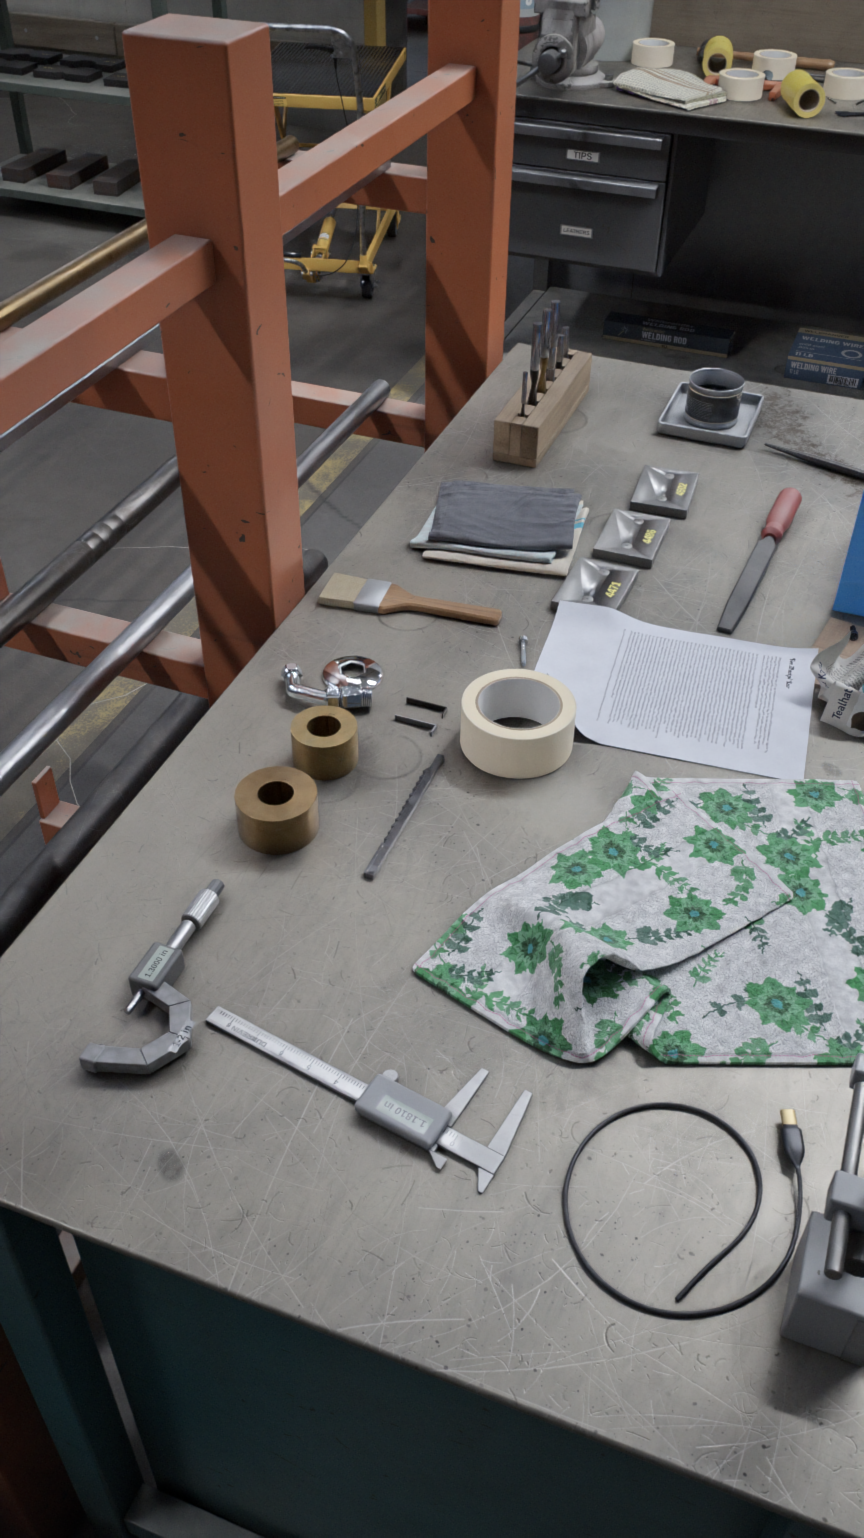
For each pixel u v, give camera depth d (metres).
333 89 4.108
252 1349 1.077
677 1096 0.933
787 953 1.033
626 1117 0.919
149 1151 0.893
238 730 1.243
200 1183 0.875
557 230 3.351
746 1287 0.824
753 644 1.361
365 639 1.361
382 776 1.195
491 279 1.831
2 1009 0.985
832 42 3.421
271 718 1.258
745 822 1.147
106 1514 1.371
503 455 1.657
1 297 4.421
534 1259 0.837
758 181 3.733
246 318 1.194
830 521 1.560
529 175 3.257
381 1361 0.997
